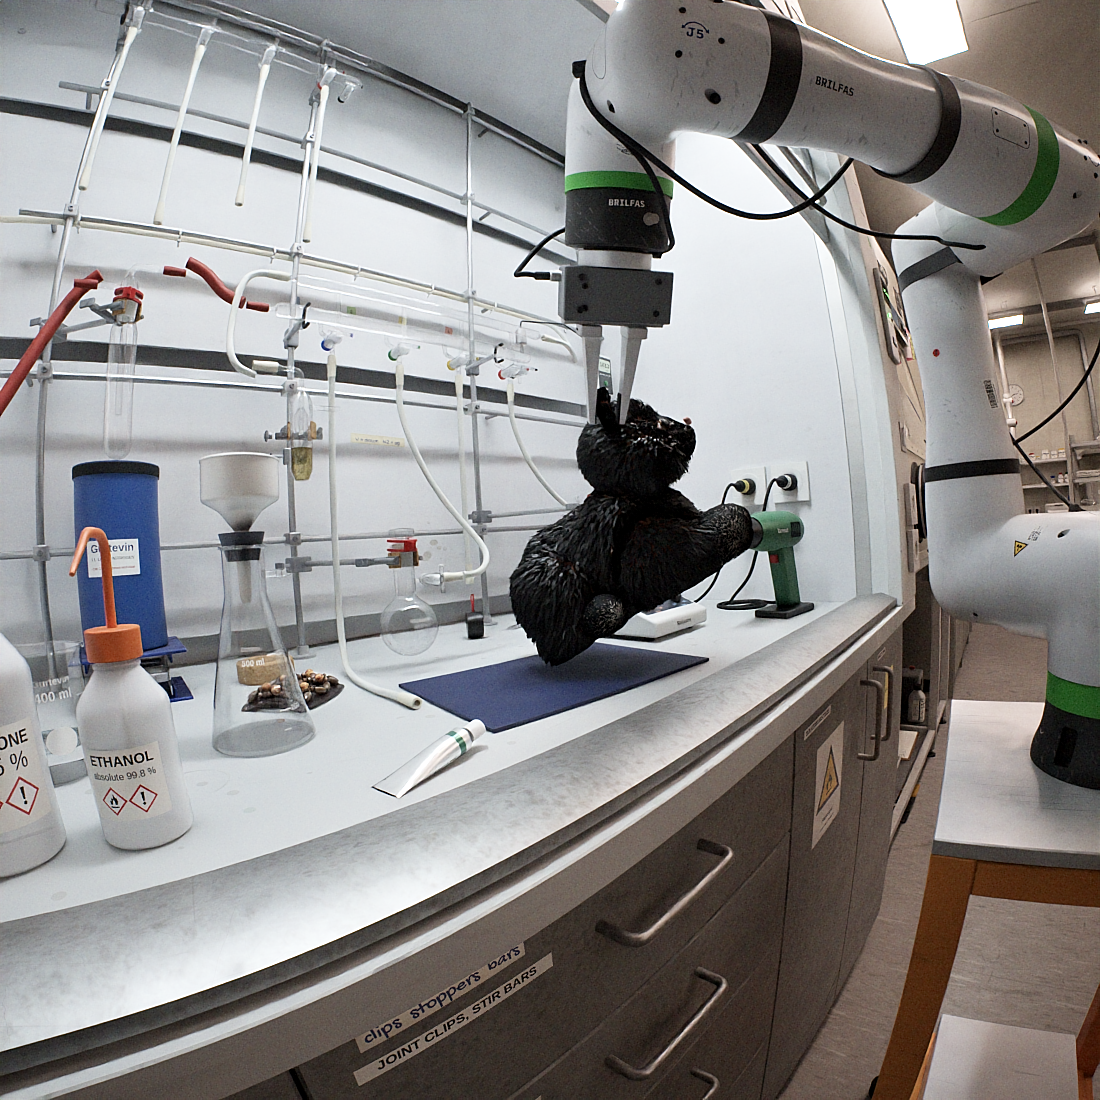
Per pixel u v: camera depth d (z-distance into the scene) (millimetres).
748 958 486
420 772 363
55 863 204
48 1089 80
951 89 285
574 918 296
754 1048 521
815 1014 718
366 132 978
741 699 447
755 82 277
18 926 130
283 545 875
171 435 735
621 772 325
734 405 1198
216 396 790
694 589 1302
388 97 1012
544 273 481
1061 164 306
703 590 1284
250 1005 144
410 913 199
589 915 306
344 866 211
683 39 255
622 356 532
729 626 905
